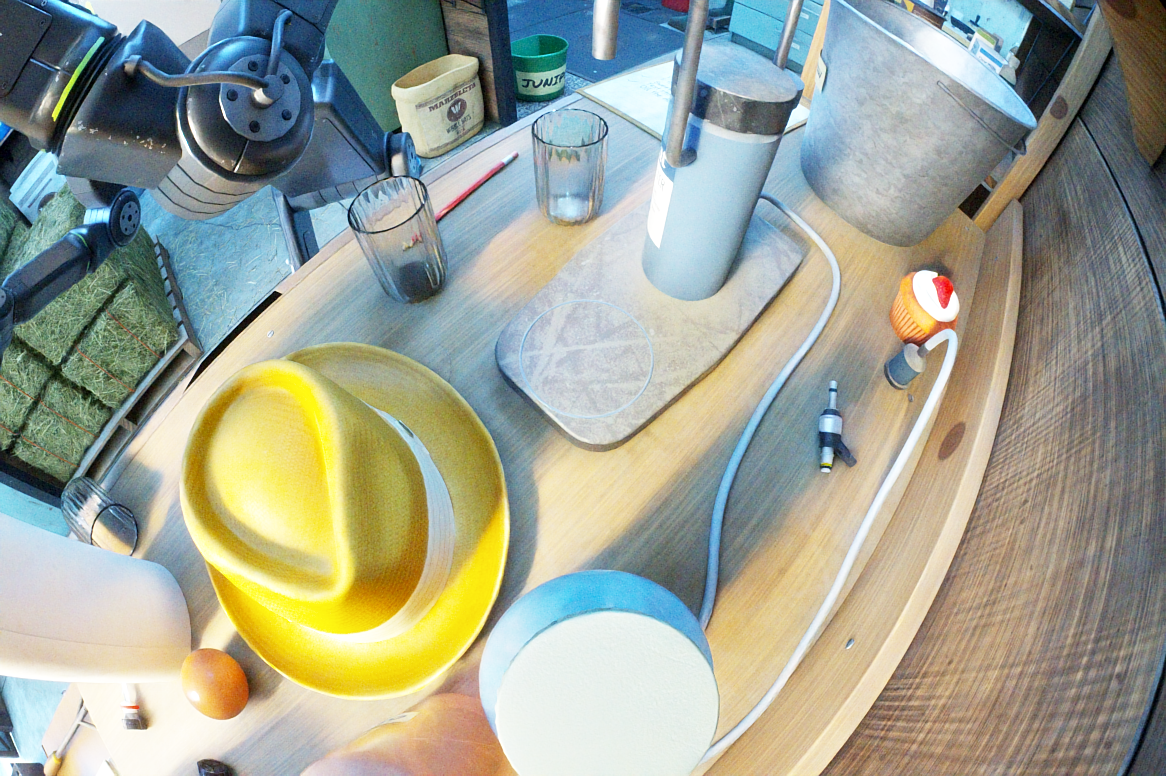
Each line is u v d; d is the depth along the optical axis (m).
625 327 0.358
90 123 0.089
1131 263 0.119
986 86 0.286
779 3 1.852
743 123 0.209
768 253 0.391
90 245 0.369
